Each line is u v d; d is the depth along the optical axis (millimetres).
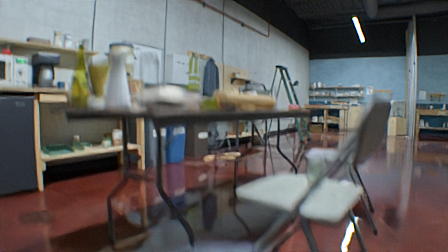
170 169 3049
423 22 7610
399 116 7385
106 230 1437
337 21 8511
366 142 657
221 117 1047
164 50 3854
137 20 3417
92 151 2486
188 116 805
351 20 8919
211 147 4599
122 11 3201
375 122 691
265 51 6759
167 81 3919
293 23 8550
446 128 7036
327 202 797
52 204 1748
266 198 854
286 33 8005
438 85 7481
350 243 1304
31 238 1245
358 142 618
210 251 475
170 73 3876
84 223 1499
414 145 5068
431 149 4493
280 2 7565
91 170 2829
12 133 1802
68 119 1121
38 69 2125
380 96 8640
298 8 8340
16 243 1181
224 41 5180
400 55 8136
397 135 7236
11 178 1800
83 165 2888
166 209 1830
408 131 8114
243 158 3802
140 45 3485
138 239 1364
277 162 3530
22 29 2234
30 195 1883
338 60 9467
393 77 8332
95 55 2947
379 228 1452
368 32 8726
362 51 8914
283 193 900
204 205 1935
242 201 2032
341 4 7634
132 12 3334
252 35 6139
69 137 2737
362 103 9037
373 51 8679
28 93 2066
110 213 1293
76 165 2813
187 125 878
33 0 2286
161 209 1825
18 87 1898
